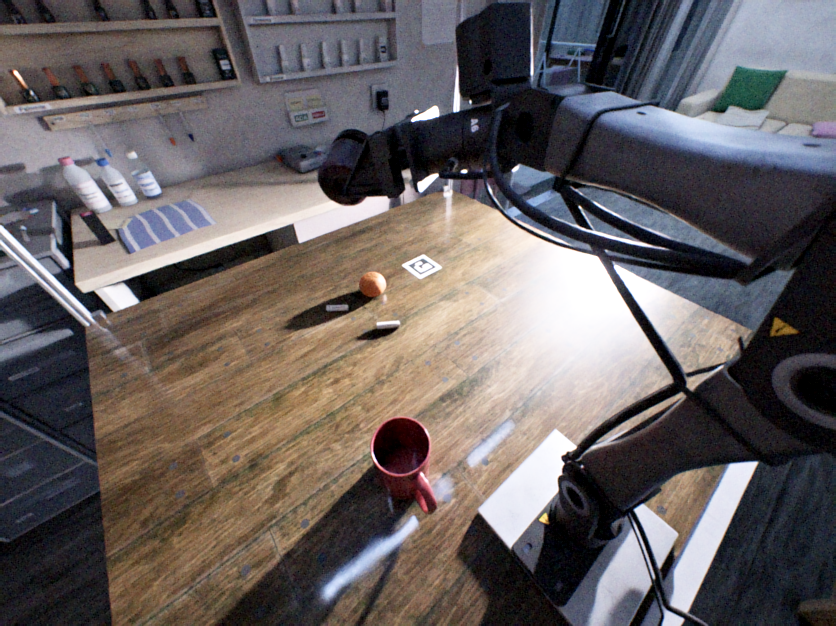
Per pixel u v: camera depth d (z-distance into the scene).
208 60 1.027
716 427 0.204
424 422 0.549
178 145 1.104
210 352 0.663
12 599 0.993
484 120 0.328
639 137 0.194
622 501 0.301
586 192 3.018
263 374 0.623
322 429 0.542
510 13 0.280
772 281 2.058
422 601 0.386
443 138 0.350
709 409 0.202
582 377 0.611
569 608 0.370
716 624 0.939
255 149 1.256
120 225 0.939
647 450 0.257
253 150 1.253
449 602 0.385
